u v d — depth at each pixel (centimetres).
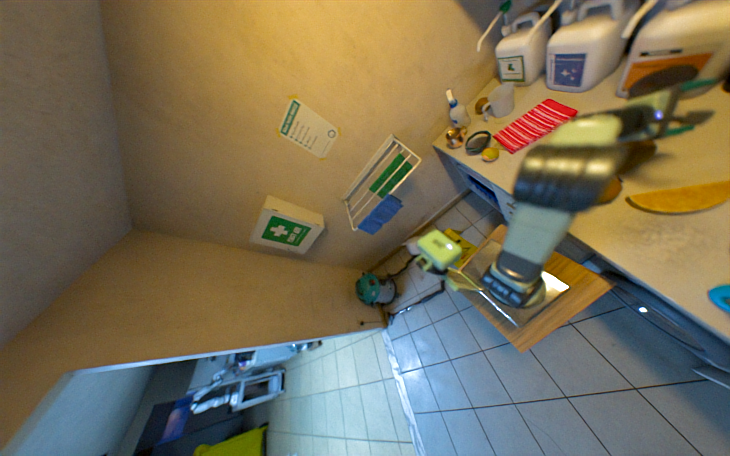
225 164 85.3
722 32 28.4
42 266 54.7
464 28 69.1
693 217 33.8
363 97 80.2
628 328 73.0
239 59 59.4
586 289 52.3
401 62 73.2
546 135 60.7
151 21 47.7
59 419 88.7
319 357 261.0
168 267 95.6
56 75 40.8
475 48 75.6
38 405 49.1
